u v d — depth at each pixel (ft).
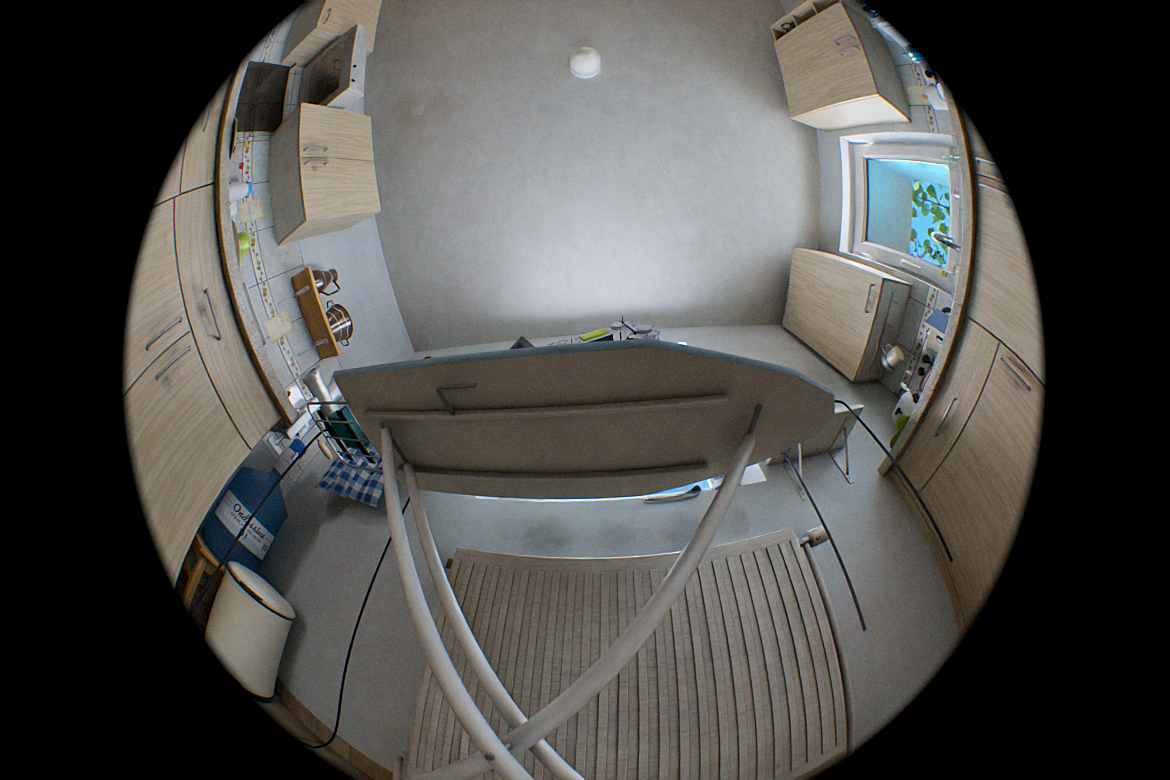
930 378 1.097
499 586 1.433
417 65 2.416
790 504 1.869
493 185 4.106
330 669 0.603
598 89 3.089
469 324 5.618
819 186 3.468
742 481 2.683
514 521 2.181
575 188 4.150
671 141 3.561
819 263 3.401
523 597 1.360
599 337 2.494
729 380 1.208
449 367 1.231
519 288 5.182
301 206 1.845
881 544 1.126
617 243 4.660
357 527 1.988
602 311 5.384
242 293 0.929
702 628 1.059
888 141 1.365
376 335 4.693
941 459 0.902
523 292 5.224
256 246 1.644
